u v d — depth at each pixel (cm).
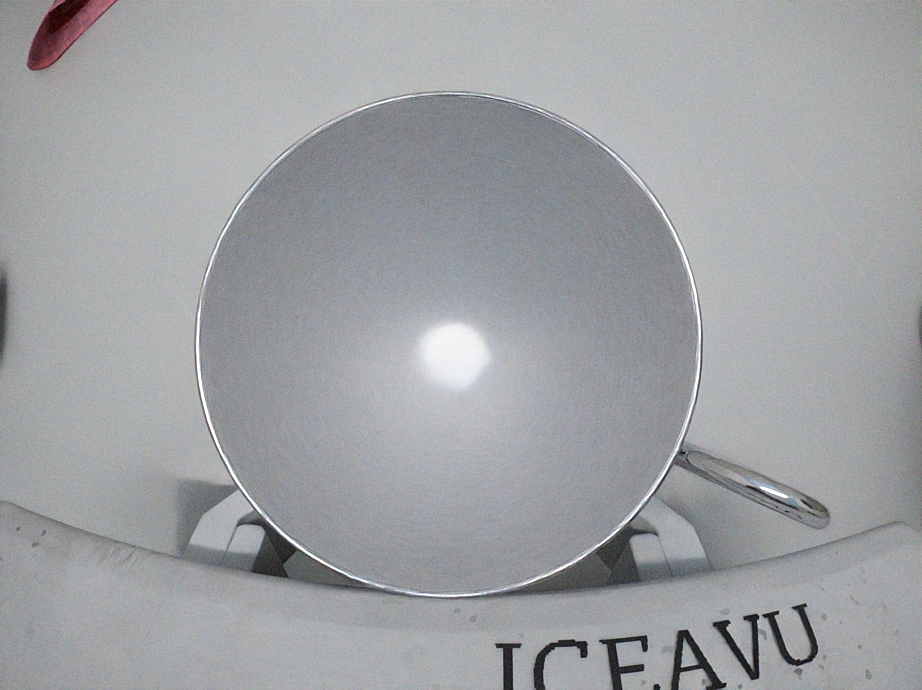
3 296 13.9
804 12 14.0
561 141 5.8
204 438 13.3
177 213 13.8
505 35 14.0
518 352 10.7
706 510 12.8
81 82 14.5
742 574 5.0
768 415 13.0
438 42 14.0
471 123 6.1
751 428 12.9
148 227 13.8
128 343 13.6
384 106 5.5
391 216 8.4
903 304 13.0
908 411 12.7
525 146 6.3
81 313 13.7
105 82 14.4
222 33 14.3
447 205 8.4
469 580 5.4
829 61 13.8
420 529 6.8
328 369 8.9
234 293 6.0
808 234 13.3
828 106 13.6
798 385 13.0
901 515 12.4
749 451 12.9
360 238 8.4
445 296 10.9
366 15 14.2
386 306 10.3
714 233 13.4
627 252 6.5
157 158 14.0
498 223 8.7
